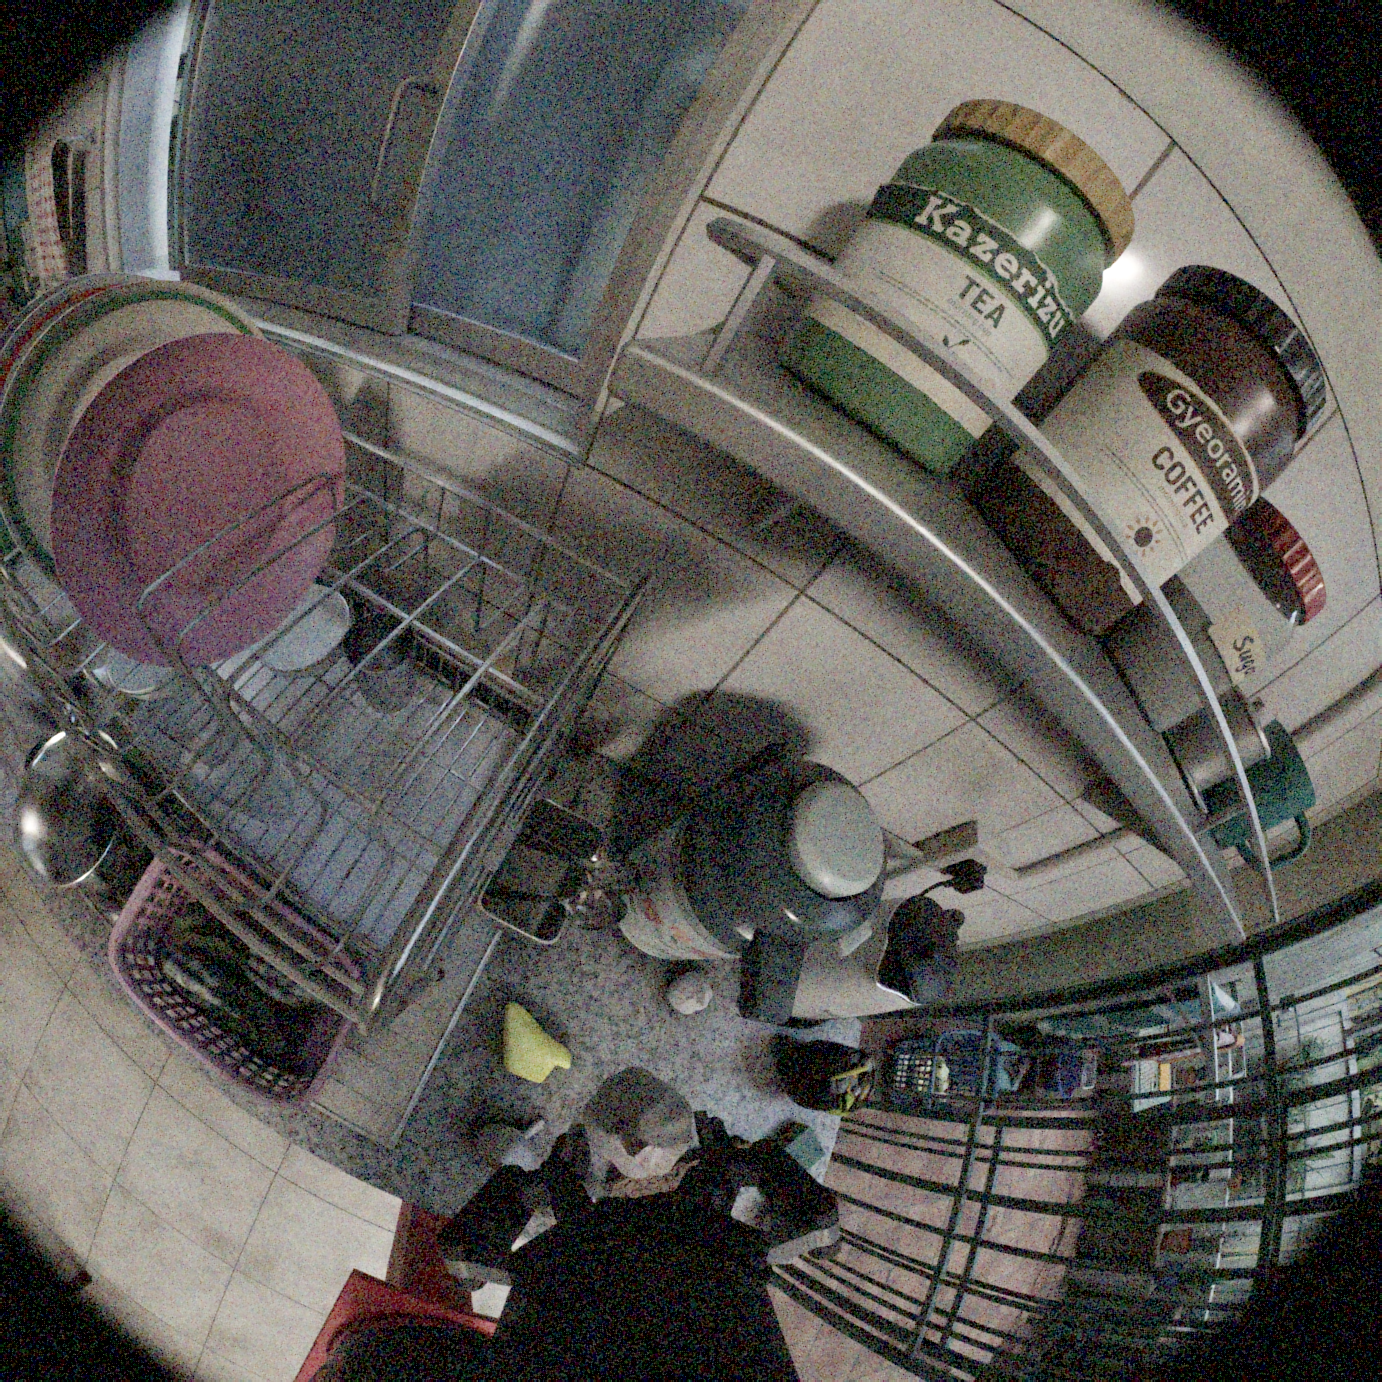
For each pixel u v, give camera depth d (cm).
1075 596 12.2
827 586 30.6
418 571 44.2
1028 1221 78.9
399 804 42.8
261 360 13.1
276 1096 17.6
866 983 34.6
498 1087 31.2
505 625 45.7
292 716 41.4
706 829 30.5
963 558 8.6
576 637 43.4
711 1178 9.9
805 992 40.8
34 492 6.7
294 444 18.6
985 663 29.8
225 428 14.1
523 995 38.0
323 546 24.0
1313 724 15.1
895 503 8.4
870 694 36.2
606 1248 5.4
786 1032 45.5
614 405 25.9
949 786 40.7
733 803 29.3
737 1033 43.6
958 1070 127.8
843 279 5.7
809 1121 38.7
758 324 19.7
